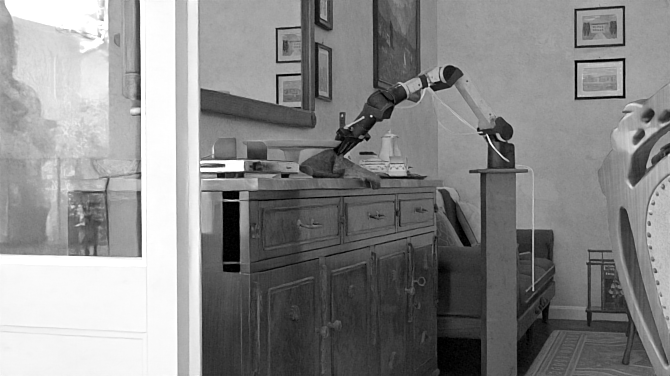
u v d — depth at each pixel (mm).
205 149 3017
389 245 3277
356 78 4599
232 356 2135
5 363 1793
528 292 4537
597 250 5865
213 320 2150
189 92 1713
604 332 5540
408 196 3542
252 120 3379
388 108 2846
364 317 2969
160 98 1676
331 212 2660
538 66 6177
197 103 1708
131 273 1698
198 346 1711
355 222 2880
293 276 2383
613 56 6023
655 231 1215
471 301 4353
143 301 1691
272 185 2172
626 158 1232
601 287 5753
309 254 2496
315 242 2533
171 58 1668
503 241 3040
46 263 1758
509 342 3042
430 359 3895
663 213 1192
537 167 6184
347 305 2800
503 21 6248
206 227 2154
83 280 1731
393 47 5254
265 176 3493
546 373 4359
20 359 1782
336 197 2717
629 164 1231
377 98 2851
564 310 6125
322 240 2584
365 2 4751
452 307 4382
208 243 2152
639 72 5973
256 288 2138
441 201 5394
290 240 2352
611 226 1302
